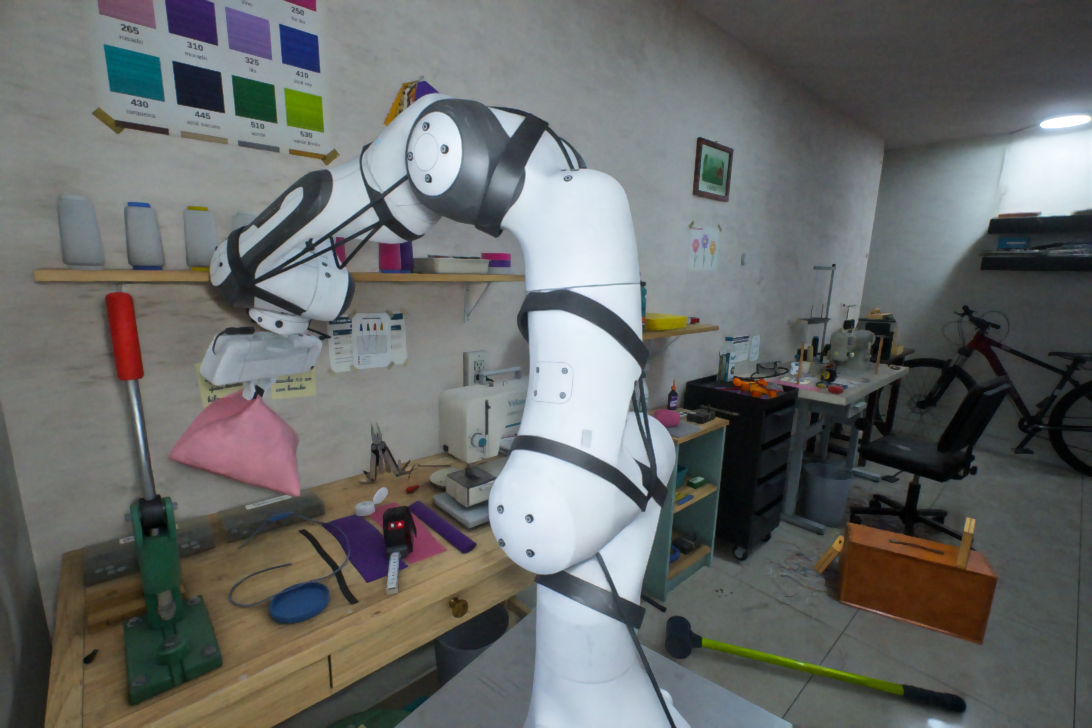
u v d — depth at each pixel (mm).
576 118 1658
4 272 843
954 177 3800
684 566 2055
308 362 899
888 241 4163
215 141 1008
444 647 1362
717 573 2177
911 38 2183
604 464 413
